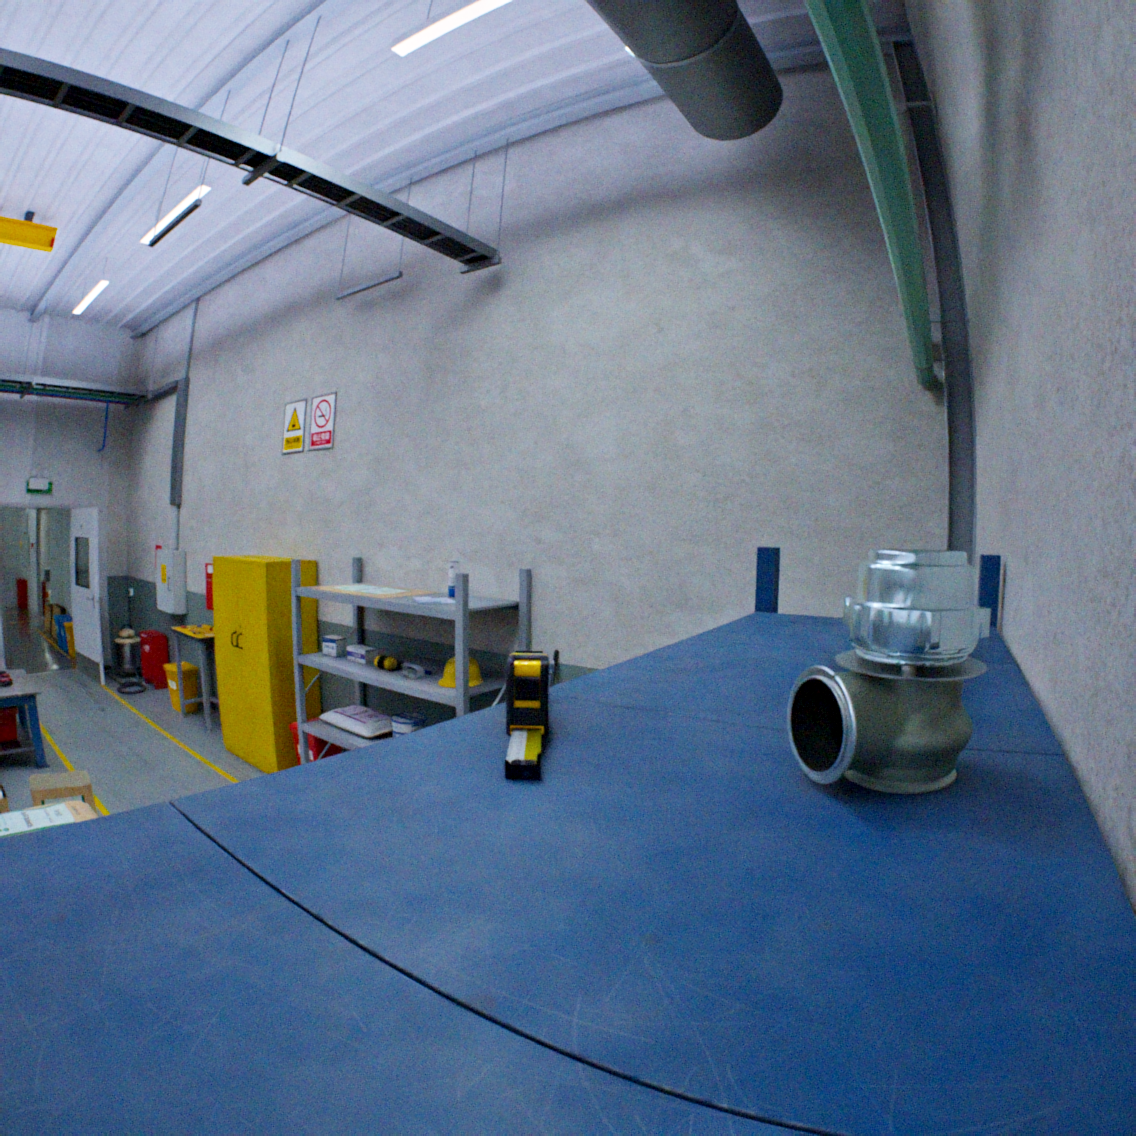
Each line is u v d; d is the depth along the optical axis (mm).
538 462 3443
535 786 427
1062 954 189
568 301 3343
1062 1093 113
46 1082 93
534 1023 188
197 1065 132
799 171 2677
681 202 2996
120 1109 98
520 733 522
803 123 2645
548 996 205
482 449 3642
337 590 3580
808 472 2724
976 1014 168
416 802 385
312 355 4538
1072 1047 133
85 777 2725
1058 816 323
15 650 6496
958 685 402
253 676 4206
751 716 606
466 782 426
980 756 452
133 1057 124
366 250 4241
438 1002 196
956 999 180
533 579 3465
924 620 384
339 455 4327
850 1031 175
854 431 2615
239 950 204
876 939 233
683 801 405
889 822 353
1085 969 174
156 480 6216
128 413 6713
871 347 2562
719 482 2934
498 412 3582
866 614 416
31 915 174
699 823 370
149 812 307
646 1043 179
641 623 3142
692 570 3006
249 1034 156
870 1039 168
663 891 290
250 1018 164
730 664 854
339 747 4156
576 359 3319
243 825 318
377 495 4109
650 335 3100
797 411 2742
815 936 242
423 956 225
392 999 193
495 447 3593
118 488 6672
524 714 528
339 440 4329
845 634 1101
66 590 7604
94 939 178
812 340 2695
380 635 4109
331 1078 145
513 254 3536
